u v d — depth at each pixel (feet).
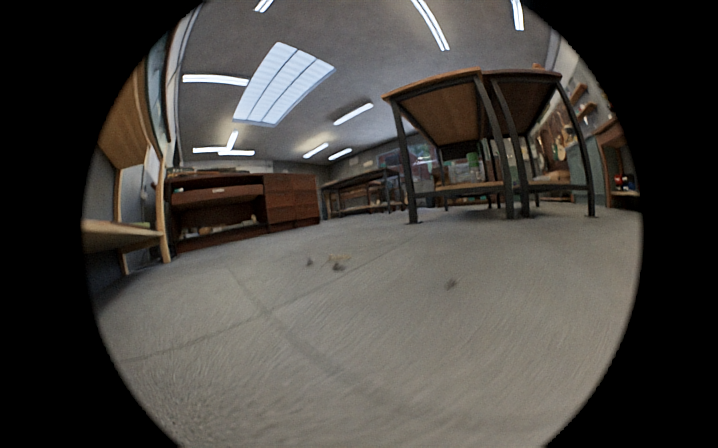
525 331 0.245
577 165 2.716
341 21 2.988
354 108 10.998
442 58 5.155
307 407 0.191
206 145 9.470
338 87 8.123
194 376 0.169
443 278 0.688
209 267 1.354
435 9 1.824
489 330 0.312
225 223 5.969
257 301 0.649
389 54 5.376
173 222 3.234
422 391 0.211
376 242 1.735
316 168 24.502
